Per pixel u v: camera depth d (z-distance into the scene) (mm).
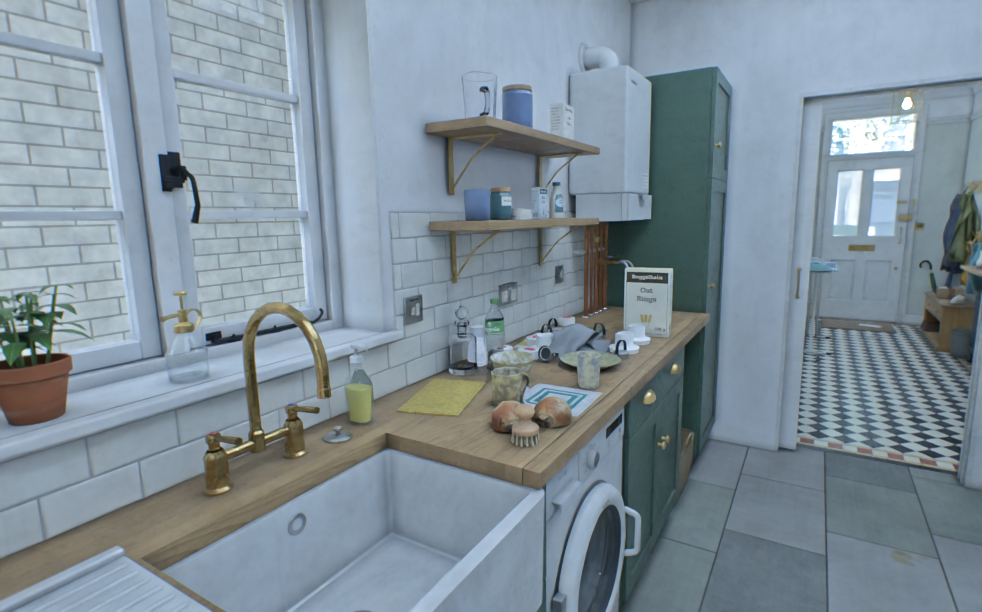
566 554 1315
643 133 2635
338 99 1505
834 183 6792
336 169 1550
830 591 2000
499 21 1967
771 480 2835
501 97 2015
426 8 1611
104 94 1085
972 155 5880
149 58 1119
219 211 1301
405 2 1530
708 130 2628
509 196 1789
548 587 1261
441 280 1761
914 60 2587
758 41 2913
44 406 882
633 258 2919
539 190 2010
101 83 1085
